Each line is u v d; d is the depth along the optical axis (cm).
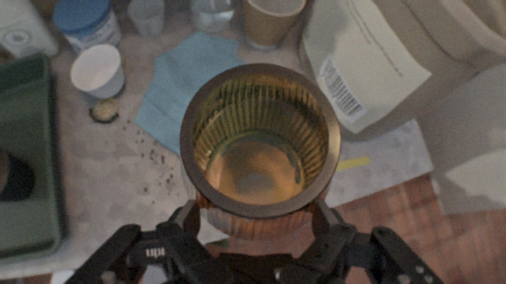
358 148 45.6
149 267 87.5
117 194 37.8
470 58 20.5
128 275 10.5
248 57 47.8
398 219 131.7
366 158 45.0
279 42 47.5
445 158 127.6
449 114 119.2
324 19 36.9
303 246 121.4
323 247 9.9
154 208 38.0
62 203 36.0
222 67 45.5
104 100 41.5
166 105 41.4
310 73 45.4
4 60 40.1
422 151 47.5
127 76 43.6
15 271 31.5
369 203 132.2
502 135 92.0
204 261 8.7
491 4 24.1
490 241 135.9
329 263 8.8
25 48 36.9
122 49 45.0
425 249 128.7
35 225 33.9
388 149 46.4
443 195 133.0
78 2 35.9
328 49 37.6
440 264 127.1
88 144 39.2
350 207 130.2
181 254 9.4
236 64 46.7
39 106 39.3
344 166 43.9
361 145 45.8
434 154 135.0
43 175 36.3
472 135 107.9
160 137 40.2
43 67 38.7
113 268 9.3
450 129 120.6
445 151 126.7
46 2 41.7
